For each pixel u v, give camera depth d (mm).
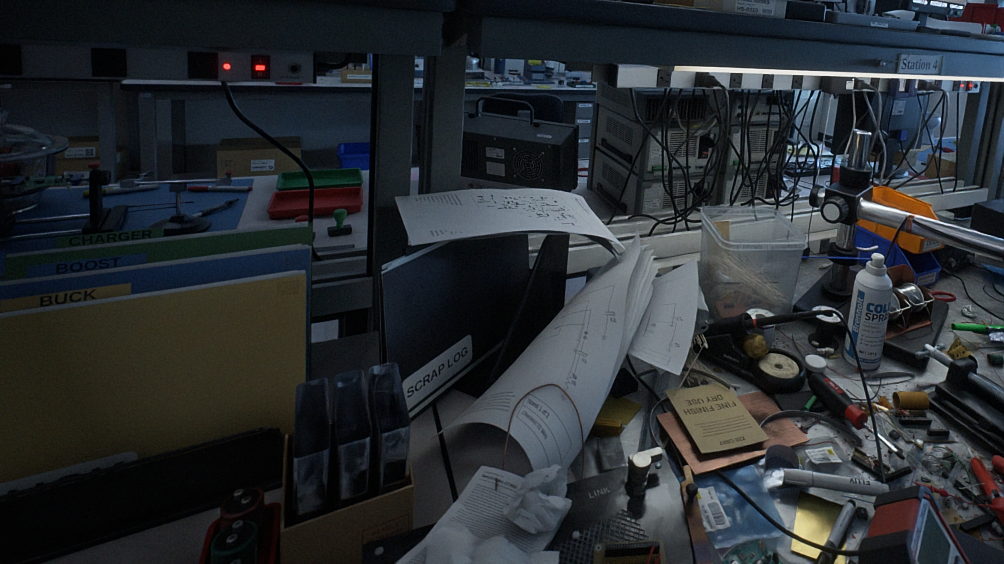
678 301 915
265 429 640
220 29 555
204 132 3217
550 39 731
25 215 1209
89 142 2747
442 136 963
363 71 3010
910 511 502
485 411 697
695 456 744
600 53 771
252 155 3022
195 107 3177
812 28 954
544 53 730
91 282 637
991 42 1242
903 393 903
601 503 582
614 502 585
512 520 529
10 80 2389
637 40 798
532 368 745
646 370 898
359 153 3511
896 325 1105
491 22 689
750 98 1618
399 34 638
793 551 644
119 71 702
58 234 1114
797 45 959
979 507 732
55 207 1260
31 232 1143
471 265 859
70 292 596
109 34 514
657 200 1507
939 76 1244
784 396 892
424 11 648
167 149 3144
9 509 533
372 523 573
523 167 1537
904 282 1185
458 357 838
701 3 937
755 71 970
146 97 2530
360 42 619
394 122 920
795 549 644
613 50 781
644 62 810
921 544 483
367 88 2940
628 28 787
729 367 950
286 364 681
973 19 1548
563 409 705
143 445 603
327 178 1609
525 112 2567
